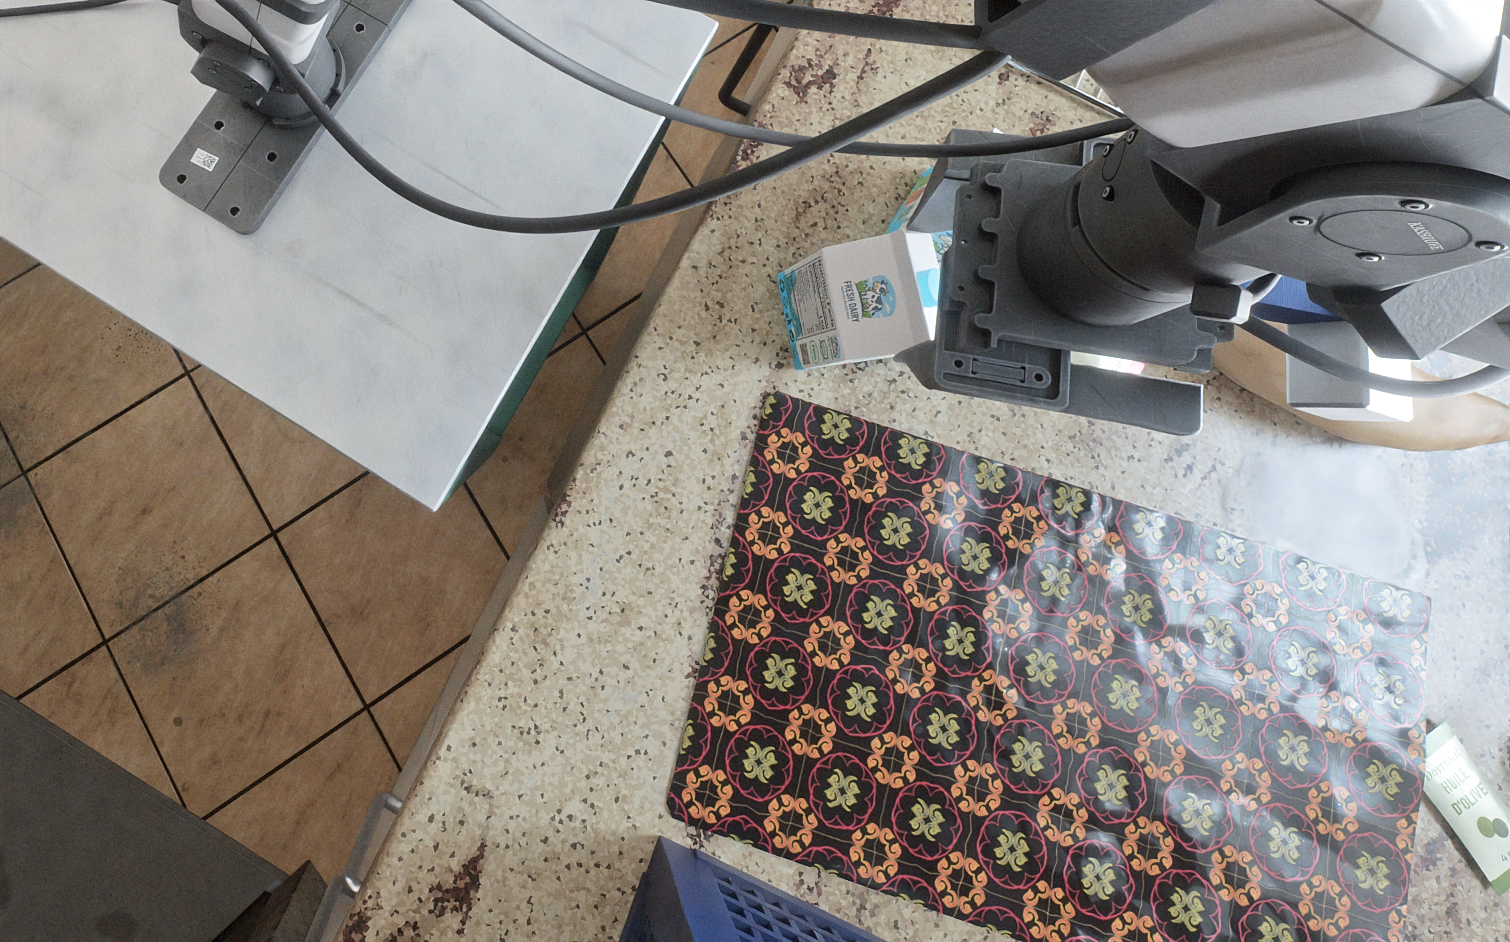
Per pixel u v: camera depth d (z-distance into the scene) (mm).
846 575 480
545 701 468
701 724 464
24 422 1379
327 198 516
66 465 1365
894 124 541
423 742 1044
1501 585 481
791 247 523
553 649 473
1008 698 467
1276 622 475
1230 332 314
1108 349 316
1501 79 139
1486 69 140
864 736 463
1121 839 452
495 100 530
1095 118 542
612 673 471
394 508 1350
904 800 456
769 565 481
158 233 511
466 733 464
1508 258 191
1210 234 208
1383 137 157
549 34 540
